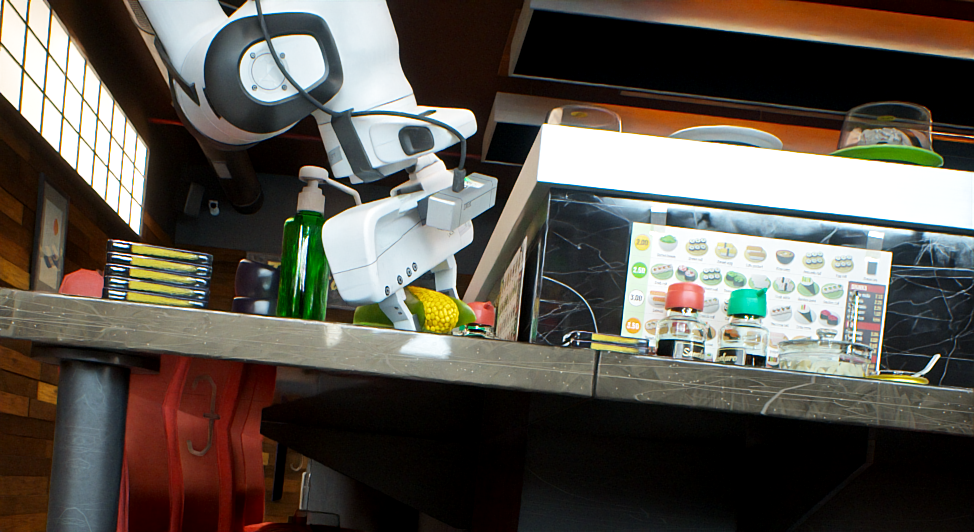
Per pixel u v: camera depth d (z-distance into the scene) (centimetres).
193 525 238.9
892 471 152.7
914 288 151.6
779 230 150.6
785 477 134.4
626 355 98.3
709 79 586.2
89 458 102.4
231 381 119.5
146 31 583.0
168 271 107.6
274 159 929.5
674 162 147.8
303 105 97.6
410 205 104.7
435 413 138.2
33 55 556.9
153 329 96.6
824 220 150.8
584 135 147.2
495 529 179.0
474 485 207.0
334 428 205.9
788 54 545.3
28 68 551.5
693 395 98.7
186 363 103.5
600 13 521.1
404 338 97.5
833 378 99.1
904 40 527.1
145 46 704.6
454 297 111.3
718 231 150.3
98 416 102.4
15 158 562.8
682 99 654.1
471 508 207.1
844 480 117.4
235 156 815.9
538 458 150.7
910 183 149.1
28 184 584.6
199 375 115.8
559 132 147.0
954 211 149.4
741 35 529.1
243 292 129.9
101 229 734.2
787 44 534.0
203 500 244.9
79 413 102.1
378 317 112.6
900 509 152.9
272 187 975.3
